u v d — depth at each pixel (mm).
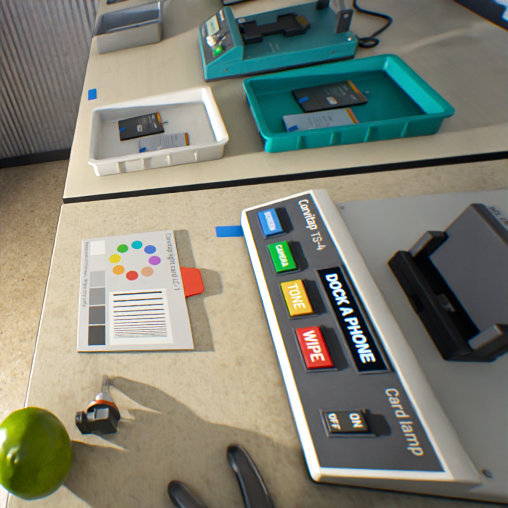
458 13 669
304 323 345
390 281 356
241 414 341
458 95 534
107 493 328
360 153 512
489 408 275
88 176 646
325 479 281
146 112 720
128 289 463
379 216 406
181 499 302
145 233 517
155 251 491
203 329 405
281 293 373
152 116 703
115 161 600
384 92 577
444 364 300
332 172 511
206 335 399
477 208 301
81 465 349
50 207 1990
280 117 605
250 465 305
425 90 511
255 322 394
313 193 424
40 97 1990
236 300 417
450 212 387
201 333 402
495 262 284
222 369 372
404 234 384
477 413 275
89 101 830
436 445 253
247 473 302
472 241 303
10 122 2136
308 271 372
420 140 498
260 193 513
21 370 1392
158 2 1000
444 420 260
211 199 530
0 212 2082
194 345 396
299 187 501
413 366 287
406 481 254
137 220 542
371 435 272
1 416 1294
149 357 400
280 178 531
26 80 1937
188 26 955
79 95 1952
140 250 499
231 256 457
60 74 1884
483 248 294
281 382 350
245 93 684
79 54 1792
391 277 358
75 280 499
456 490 253
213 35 774
